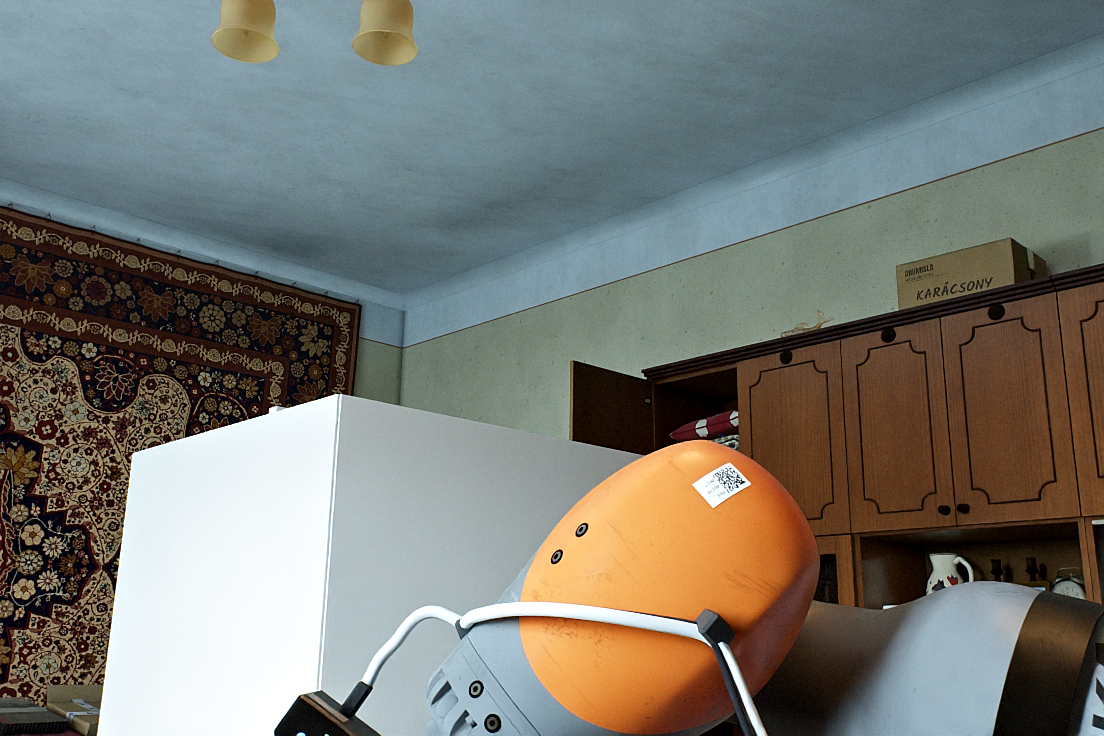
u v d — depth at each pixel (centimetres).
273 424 249.0
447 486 246.7
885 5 344.2
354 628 223.6
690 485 51.5
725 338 455.4
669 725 50.9
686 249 481.1
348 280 601.9
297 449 239.0
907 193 406.2
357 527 228.3
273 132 433.8
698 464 52.3
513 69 384.1
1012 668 47.7
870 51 369.9
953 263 349.0
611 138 433.6
